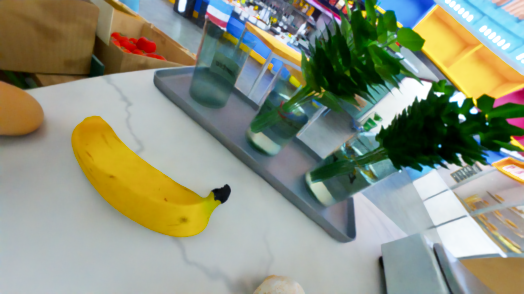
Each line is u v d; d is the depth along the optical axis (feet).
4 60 0.420
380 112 19.140
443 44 7.429
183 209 0.382
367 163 0.721
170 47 1.717
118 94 0.637
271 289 0.354
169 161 0.572
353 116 20.913
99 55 0.871
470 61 7.101
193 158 0.635
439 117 0.476
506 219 10.425
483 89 7.322
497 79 6.845
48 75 0.545
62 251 0.277
